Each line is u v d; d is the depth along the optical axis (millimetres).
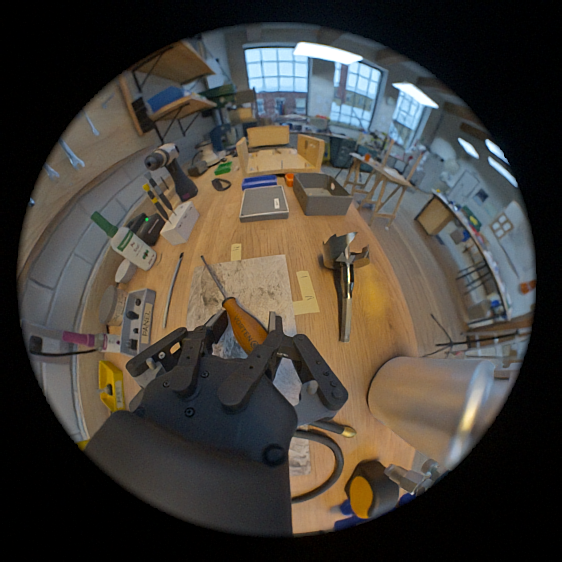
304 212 233
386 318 143
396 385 71
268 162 339
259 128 428
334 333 143
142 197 281
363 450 59
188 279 187
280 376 122
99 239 148
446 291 937
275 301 161
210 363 61
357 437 73
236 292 168
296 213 239
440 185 1960
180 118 275
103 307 124
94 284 126
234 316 128
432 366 51
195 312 158
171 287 177
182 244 225
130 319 138
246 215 224
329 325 147
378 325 140
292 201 260
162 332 149
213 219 250
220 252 206
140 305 165
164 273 197
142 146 173
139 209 254
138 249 164
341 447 70
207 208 276
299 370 77
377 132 693
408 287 1038
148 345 134
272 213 222
